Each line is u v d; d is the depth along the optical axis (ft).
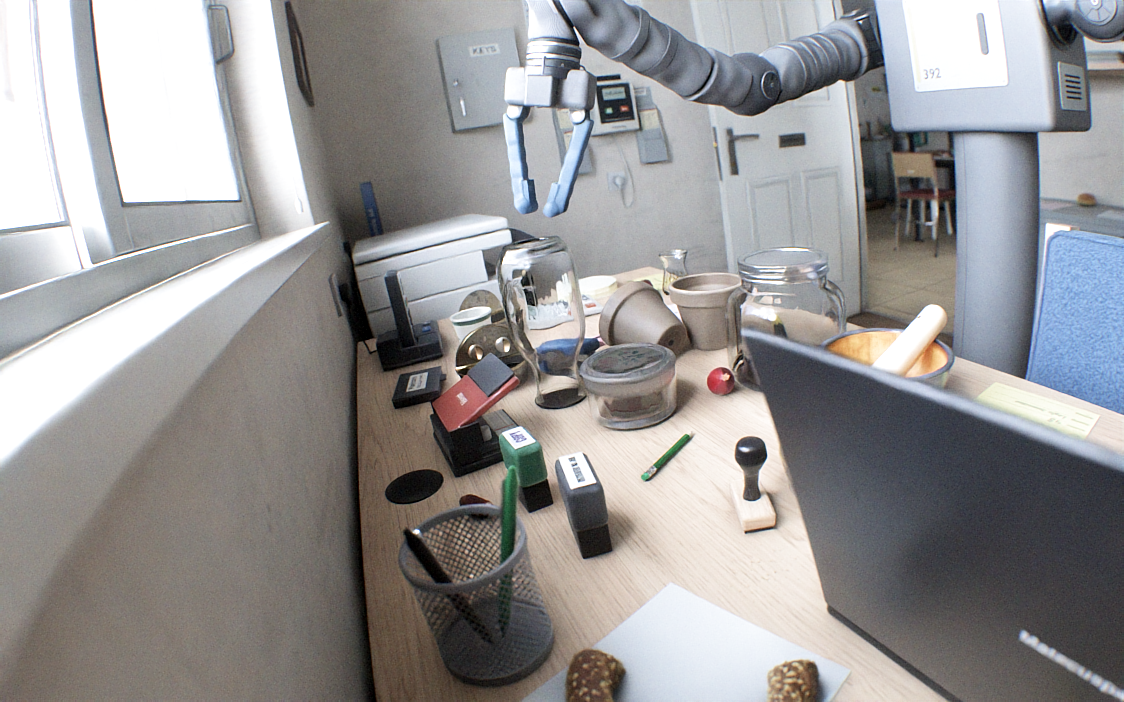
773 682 0.860
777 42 7.357
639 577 1.318
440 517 1.182
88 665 0.316
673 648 1.077
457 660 1.049
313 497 1.416
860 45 2.583
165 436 0.641
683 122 7.866
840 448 0.682
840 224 8.657
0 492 0.209
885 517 0.668
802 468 0.810
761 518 1.362
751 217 7.876
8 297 0.700
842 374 0.593
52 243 1.078
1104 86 4.106
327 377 2.357
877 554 0.739
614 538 1.484
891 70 2.525
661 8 7.272
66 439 0.296
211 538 0.685
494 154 7.065
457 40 6.250
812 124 7.955
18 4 0.923
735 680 0.961
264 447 1.108
